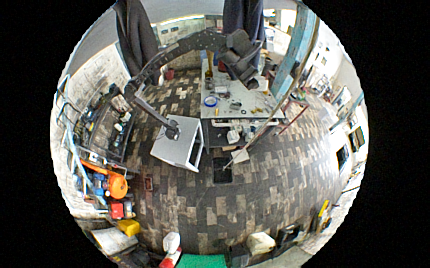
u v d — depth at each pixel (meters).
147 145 1.526
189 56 2.409
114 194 0.642
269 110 0.662
